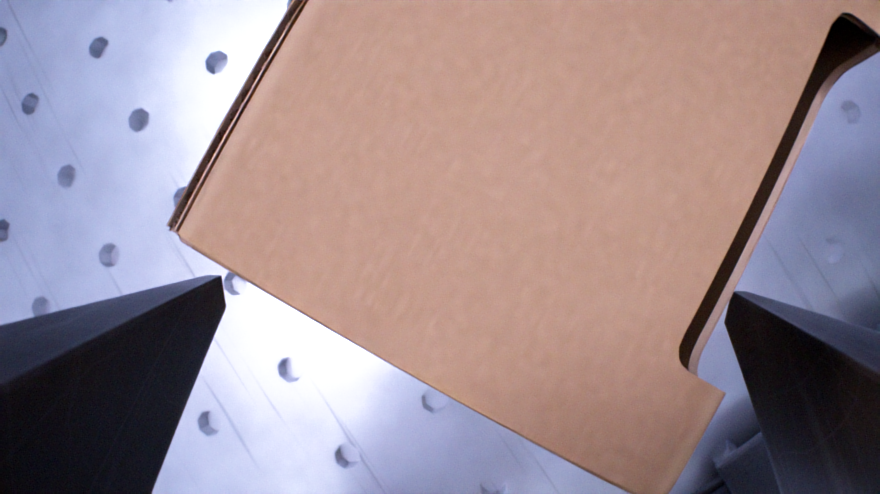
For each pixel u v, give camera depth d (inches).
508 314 3.00
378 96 3.11
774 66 3.01
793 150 3.72
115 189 12.23
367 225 3.06
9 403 1.98
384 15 3.14
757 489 10.32
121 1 12.38
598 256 3.00
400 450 11.72
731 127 3.00
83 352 2.45
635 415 3.01
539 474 11.57
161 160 12.19
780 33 3.01
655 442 3.02
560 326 2.99
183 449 11.96
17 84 12.46
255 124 3.20
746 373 3.51
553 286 3.00
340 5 3.19
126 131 12.26
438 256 3.03
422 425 11.72
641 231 3.00
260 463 11.86
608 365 3.00
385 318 3.03
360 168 3.09
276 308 11.95
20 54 12.48
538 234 3.00
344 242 3.07
